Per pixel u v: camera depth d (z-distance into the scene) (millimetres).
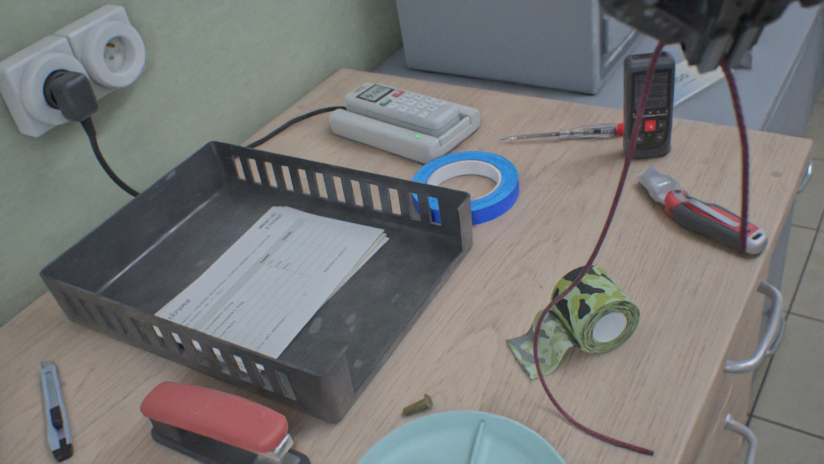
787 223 1442
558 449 599
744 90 1043
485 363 678
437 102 961
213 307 780
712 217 753
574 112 985
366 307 751
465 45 1152
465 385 662
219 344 660
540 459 575
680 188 831
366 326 731
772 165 838
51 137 826
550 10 1046
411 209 874
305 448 636
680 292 711
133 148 916
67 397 723
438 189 786
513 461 580
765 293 811
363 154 983
